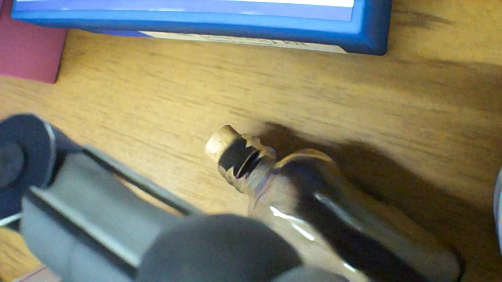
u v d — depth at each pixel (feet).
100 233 0.200
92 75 0.845
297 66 0.689
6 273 0.929
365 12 0.483
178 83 0.769
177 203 0.219
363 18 0.480
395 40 0.633
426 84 0.614
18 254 0.913
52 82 0.875
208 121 0.743
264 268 0.174
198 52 0.756
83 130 0.848
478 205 0.580
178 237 0.183
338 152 0.660
